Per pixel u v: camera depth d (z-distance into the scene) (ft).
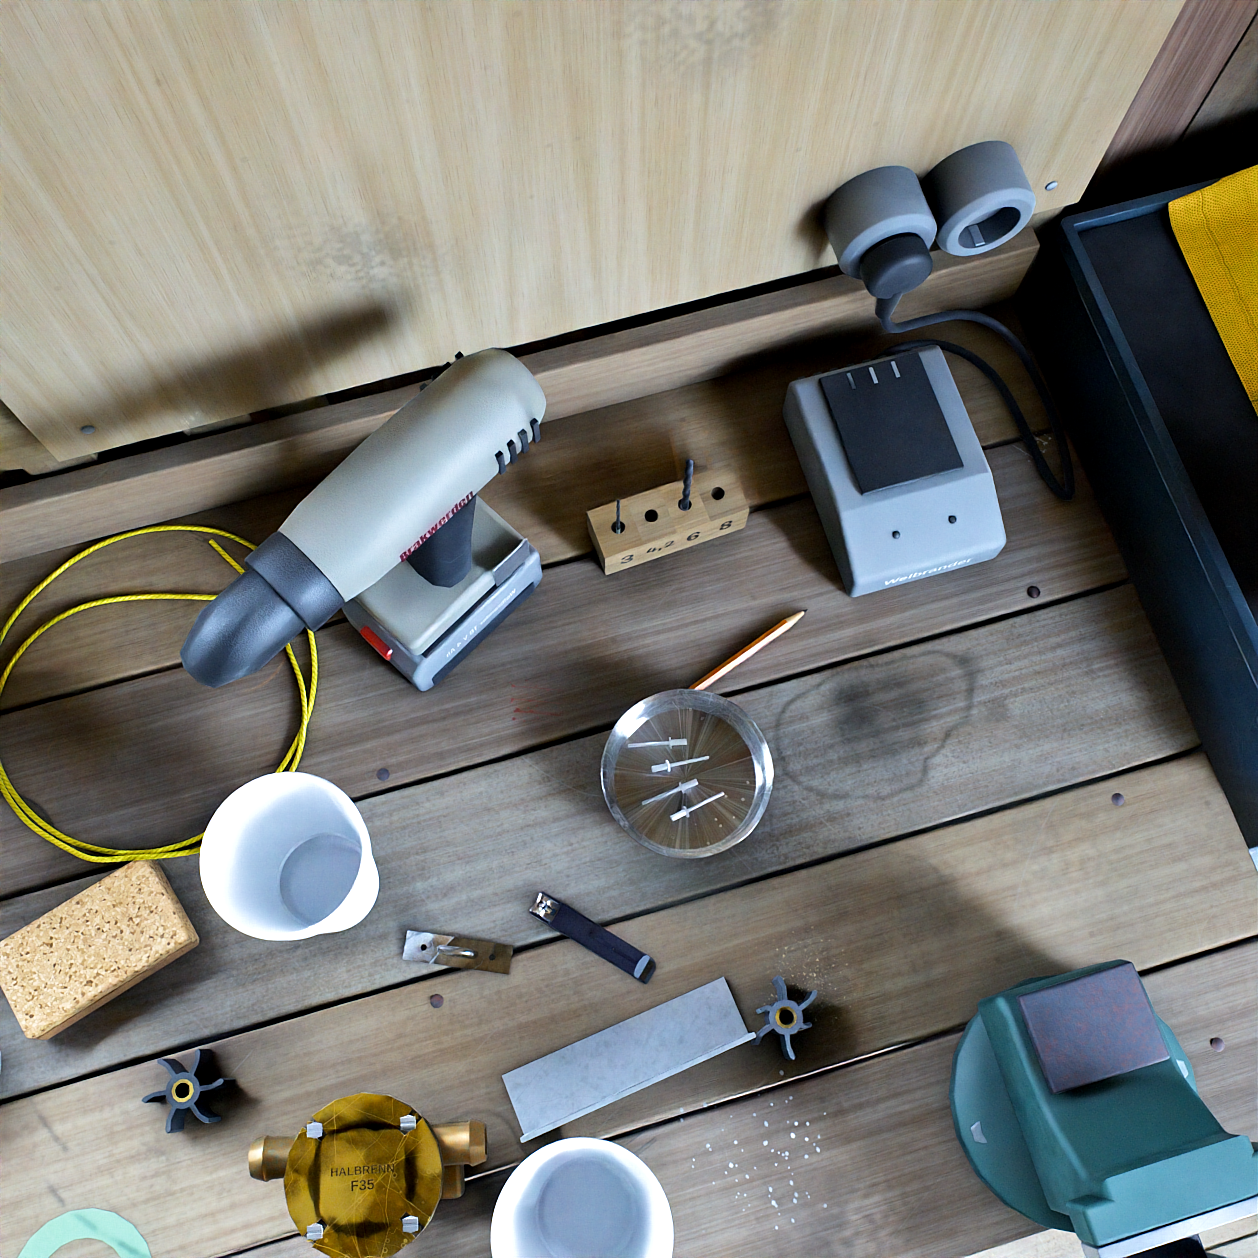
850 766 2.882
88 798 2.860
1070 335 3.135
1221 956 2.759
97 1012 2.725
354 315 2.554
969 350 3.192
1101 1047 2.421
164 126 1.968
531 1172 2.320
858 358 3.186
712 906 2.791
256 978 2.746
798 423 3.006
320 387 2.759
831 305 2.995
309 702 2.913
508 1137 2.652
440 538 2.552
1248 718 2.820
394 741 2.899
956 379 3.169
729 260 2.750
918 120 2.484
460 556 2.651
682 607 2.993
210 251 2.260
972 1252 2.589
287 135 2.057
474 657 2.957
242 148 2.056
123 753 2.890
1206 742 3.022
